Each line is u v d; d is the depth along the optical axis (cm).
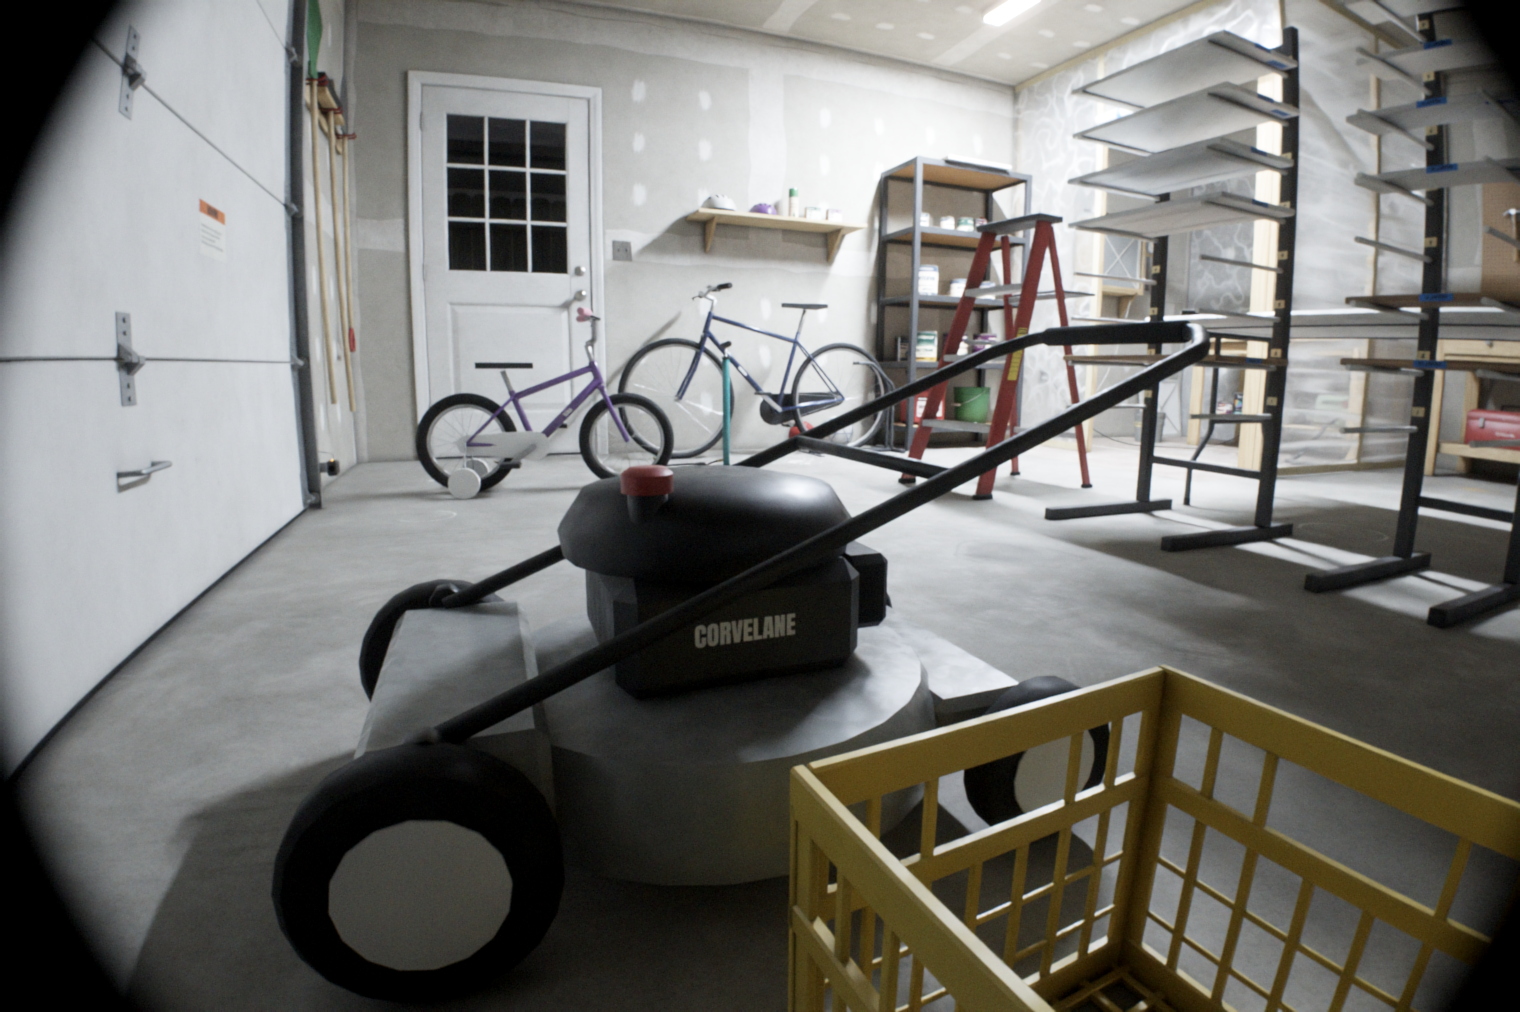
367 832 49.5
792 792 40.3
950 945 27.9
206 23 146.0
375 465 379.1
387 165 369.7
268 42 199.3
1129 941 57.6
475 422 409.8
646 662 69.7
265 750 91.0
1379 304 161.8
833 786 41.0
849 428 460.1
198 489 152.4
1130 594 166.9
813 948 39.3
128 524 117.7
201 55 145.9
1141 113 210.4
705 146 434.3
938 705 78.5
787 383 480.3
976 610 155.1
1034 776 74.0
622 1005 55.3
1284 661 125.5
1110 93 231.9
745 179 447.2
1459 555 201.6
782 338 430.7
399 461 396.2
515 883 54.4
